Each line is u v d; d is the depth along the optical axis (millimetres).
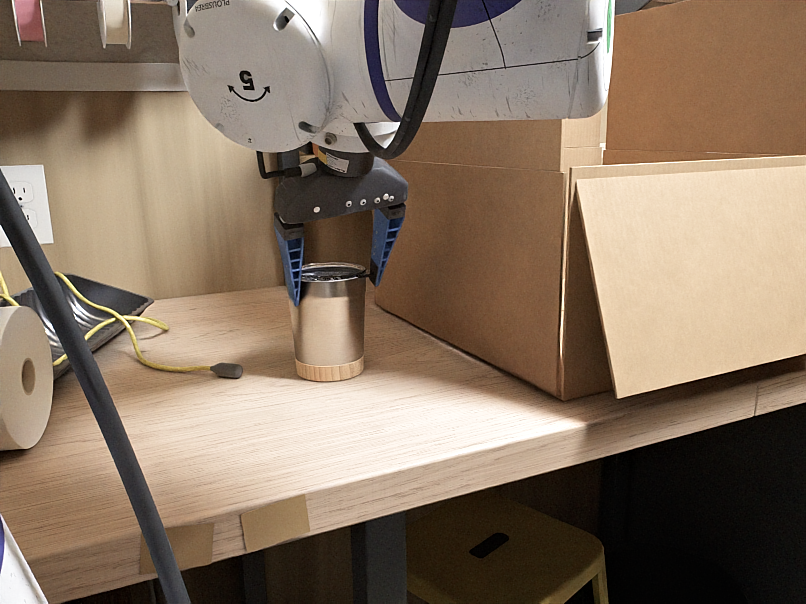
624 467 1581
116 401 696
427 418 643
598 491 1643
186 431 624
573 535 982
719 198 695
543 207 652
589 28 349
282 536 516
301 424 634
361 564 629
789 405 751
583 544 961
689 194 679
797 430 1201
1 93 969
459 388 715
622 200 642
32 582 236
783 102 874
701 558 1324
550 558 931
